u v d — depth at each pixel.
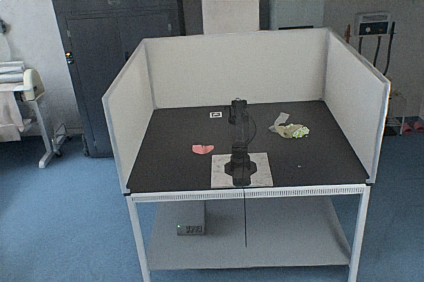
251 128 2.990
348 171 2.396
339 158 2.532
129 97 2.616
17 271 3.107
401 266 2.890
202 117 3.224
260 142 2.789
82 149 4.824
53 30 4.454
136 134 2.762
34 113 4.800
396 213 3.404
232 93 3.366
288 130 2.797
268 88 3.336
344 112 2.782
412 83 4.665
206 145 2.804
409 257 2.960
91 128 4.399
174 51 3.201
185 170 2.531
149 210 3.674
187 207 3.123
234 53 3.197
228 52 3.195
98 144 4.495
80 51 3.975
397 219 3.336
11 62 4.277
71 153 4.753
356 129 2.537
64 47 3.957
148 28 3.849
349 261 2.665
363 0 4.226
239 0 3.100
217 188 2.333
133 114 2.703
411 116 4.869
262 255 2.767
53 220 3.641
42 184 4.192
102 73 4.082
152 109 3.384
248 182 2.312
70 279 2.997
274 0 3.721
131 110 2.653
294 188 2.286
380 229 3.244
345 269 2.901
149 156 2.721
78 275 3.027
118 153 2.234
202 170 2.518
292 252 2.773
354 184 2.281
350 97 2.629
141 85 2.997
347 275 2.851
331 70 3.074
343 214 3.439
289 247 2.817
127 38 3.900
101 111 4.293
